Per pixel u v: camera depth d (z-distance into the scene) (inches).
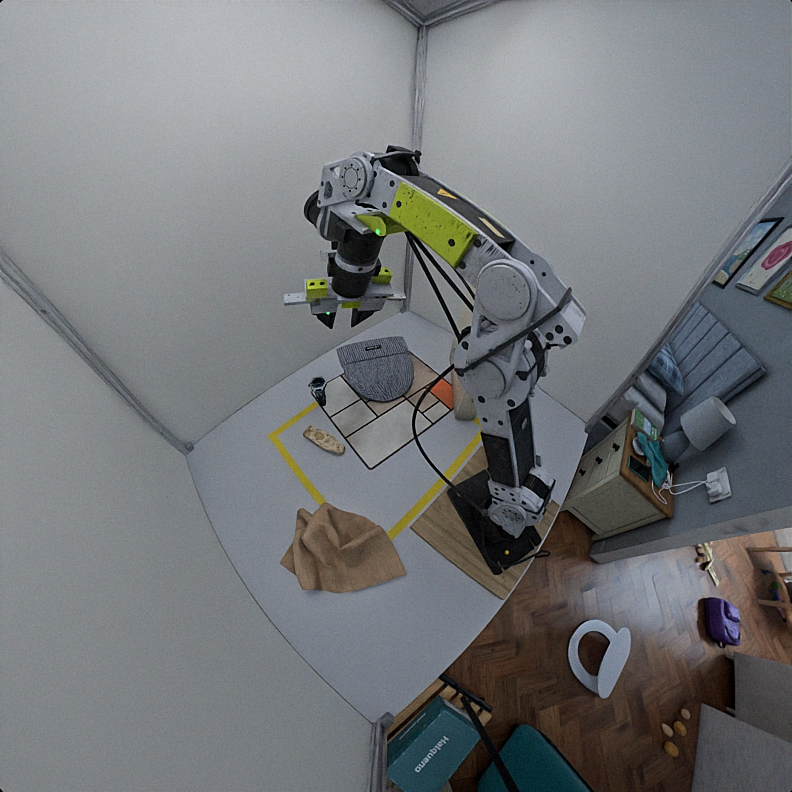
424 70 10.02
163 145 5.43
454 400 24.58
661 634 19.07
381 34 6.54
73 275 5.45
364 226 8.85
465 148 14.95
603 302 15.76
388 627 11.98
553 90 6.86
